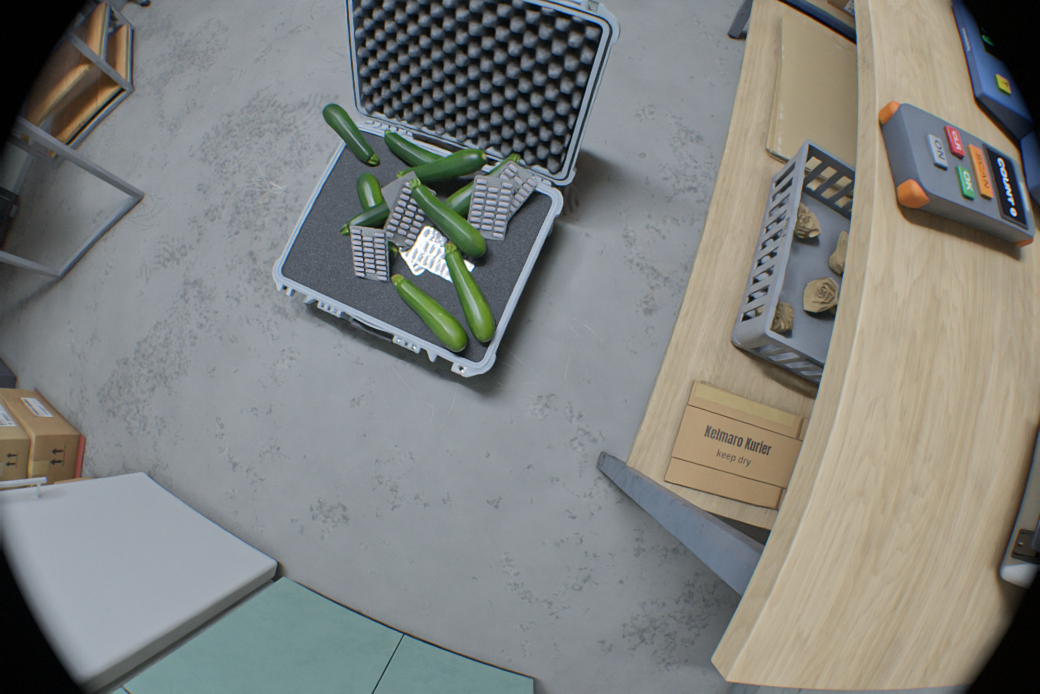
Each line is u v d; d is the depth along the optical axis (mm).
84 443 1089
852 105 940
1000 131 260
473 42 768
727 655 235
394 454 1101
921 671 216
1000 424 234
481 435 1105
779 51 966
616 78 1195
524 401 1113
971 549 225
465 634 1057
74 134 1159
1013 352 239
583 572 1074
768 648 223
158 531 834
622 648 1052
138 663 473
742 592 306
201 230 1156
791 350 759
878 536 228
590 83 751
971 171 222
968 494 230
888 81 260
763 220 916
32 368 1117
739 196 935
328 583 1068
